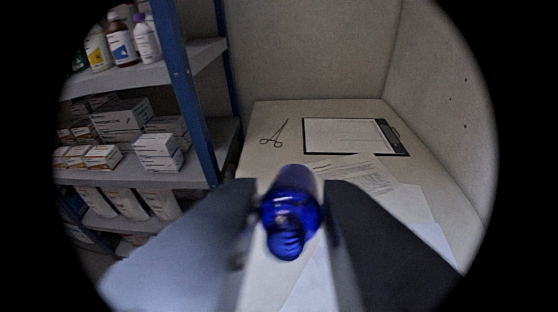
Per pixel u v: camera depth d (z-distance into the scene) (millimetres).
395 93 763
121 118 669
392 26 698
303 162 555
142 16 383
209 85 882
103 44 426
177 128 683
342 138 632
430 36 521
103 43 425
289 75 846
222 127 890
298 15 697
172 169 653
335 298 62
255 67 828
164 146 592
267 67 827
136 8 666
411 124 667
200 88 891
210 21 714
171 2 336
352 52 774
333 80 853
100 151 668
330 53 781
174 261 52
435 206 415
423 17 534
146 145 593
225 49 718
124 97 918
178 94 440
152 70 406
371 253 54
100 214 898
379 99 874
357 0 652
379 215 69
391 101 799
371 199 79
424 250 53
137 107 681
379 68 808
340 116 757
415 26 586
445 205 414
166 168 651
